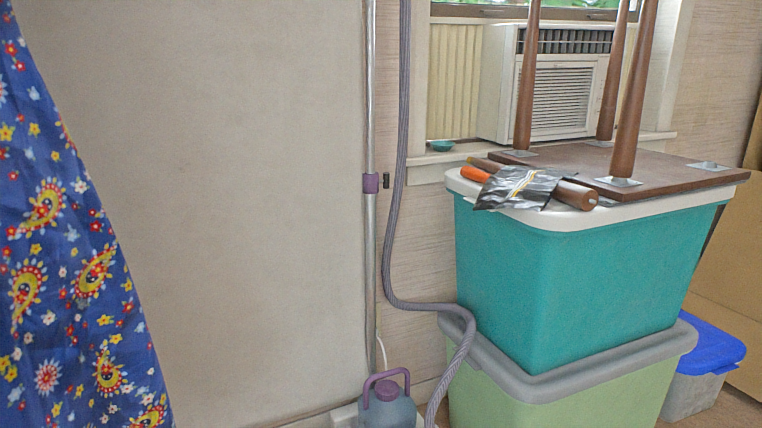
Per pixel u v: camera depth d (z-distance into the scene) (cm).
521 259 100.8
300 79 93.7
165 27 82.3
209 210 94.0
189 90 86.1
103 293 56.4
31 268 48.3
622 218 94.8
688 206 103.3
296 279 108.5
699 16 156.5
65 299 52.7
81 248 53.6
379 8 111.8
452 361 108.7
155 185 89.0
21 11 75.4
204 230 94.9
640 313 116.2
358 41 98.0
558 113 142.3
